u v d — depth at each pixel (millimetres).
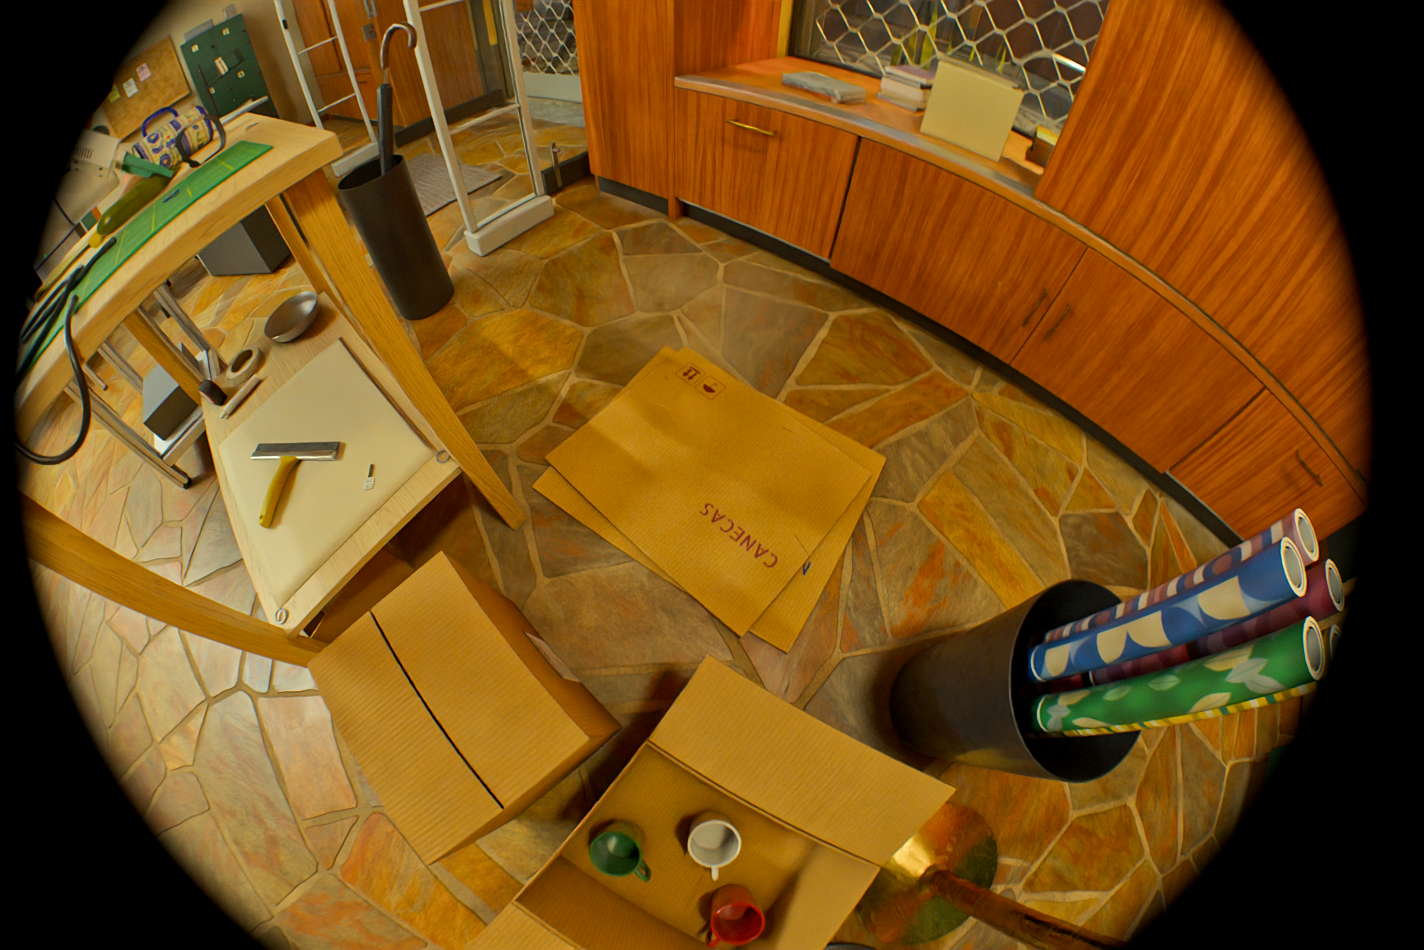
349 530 605
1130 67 440
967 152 904
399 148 2246
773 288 1341
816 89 1044
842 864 449
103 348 658
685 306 1287
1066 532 888
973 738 430
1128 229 653
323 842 468
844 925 460
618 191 1642
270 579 541
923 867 489
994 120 817
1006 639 424
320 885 408
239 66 1923
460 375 1129
